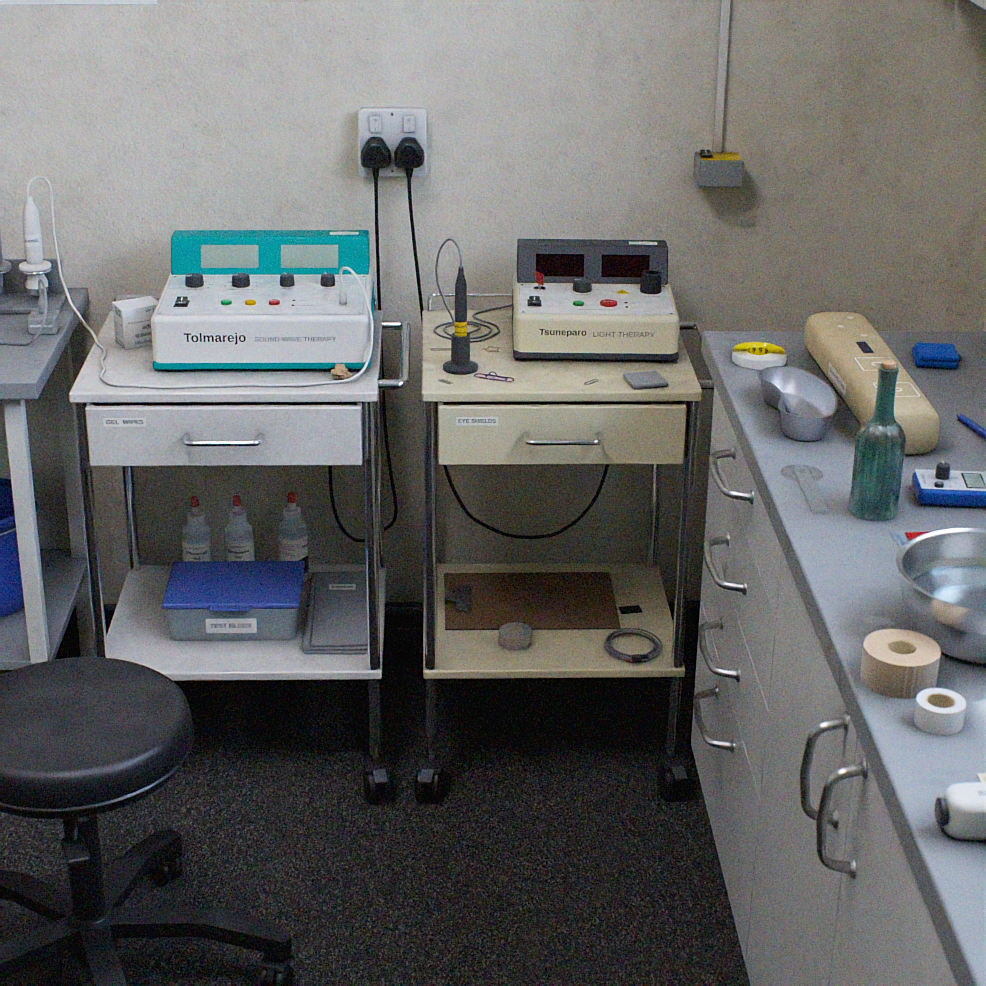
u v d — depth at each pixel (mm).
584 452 2988
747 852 2591
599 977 2813
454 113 3260
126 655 3194
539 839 3148
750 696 2566
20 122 3236
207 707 3536
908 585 1898
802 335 2839
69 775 2423
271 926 2752
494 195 3325
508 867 3073
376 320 3271
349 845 3125
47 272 3214
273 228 3334
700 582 3669
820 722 2106
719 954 2867
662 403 3156
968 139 3314
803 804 2009
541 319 3050
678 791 3261
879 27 3224
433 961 2844
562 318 3050
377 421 3390
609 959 2853
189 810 3214
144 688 2625
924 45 3240
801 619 2213
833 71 3253
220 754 3383
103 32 3176
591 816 3214
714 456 2665
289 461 2975
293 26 3185
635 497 3586
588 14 3196
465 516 3589
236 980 2794
